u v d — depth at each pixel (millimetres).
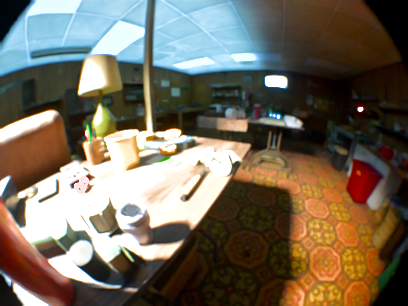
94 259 95
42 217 160
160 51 2322
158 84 3619
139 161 449
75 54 1282
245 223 1041
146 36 675
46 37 455
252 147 2910
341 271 354
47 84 1149
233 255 771
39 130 291
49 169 372
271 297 431
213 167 383
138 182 341
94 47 1353
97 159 442
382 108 646
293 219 984
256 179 1688
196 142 678
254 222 1038
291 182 1545
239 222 1059
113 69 619
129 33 1324
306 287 401
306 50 1507
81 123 2009
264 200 1293
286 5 621
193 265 638
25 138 232
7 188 105
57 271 64
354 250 425
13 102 601
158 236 191
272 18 961
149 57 745
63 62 1262
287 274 543
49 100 1292
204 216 238
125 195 287
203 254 797
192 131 4591
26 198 182
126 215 153
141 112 3042
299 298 353
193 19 1229
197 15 1132
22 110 769
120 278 110
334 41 806
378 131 897
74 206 225
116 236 179
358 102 1471
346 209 863
